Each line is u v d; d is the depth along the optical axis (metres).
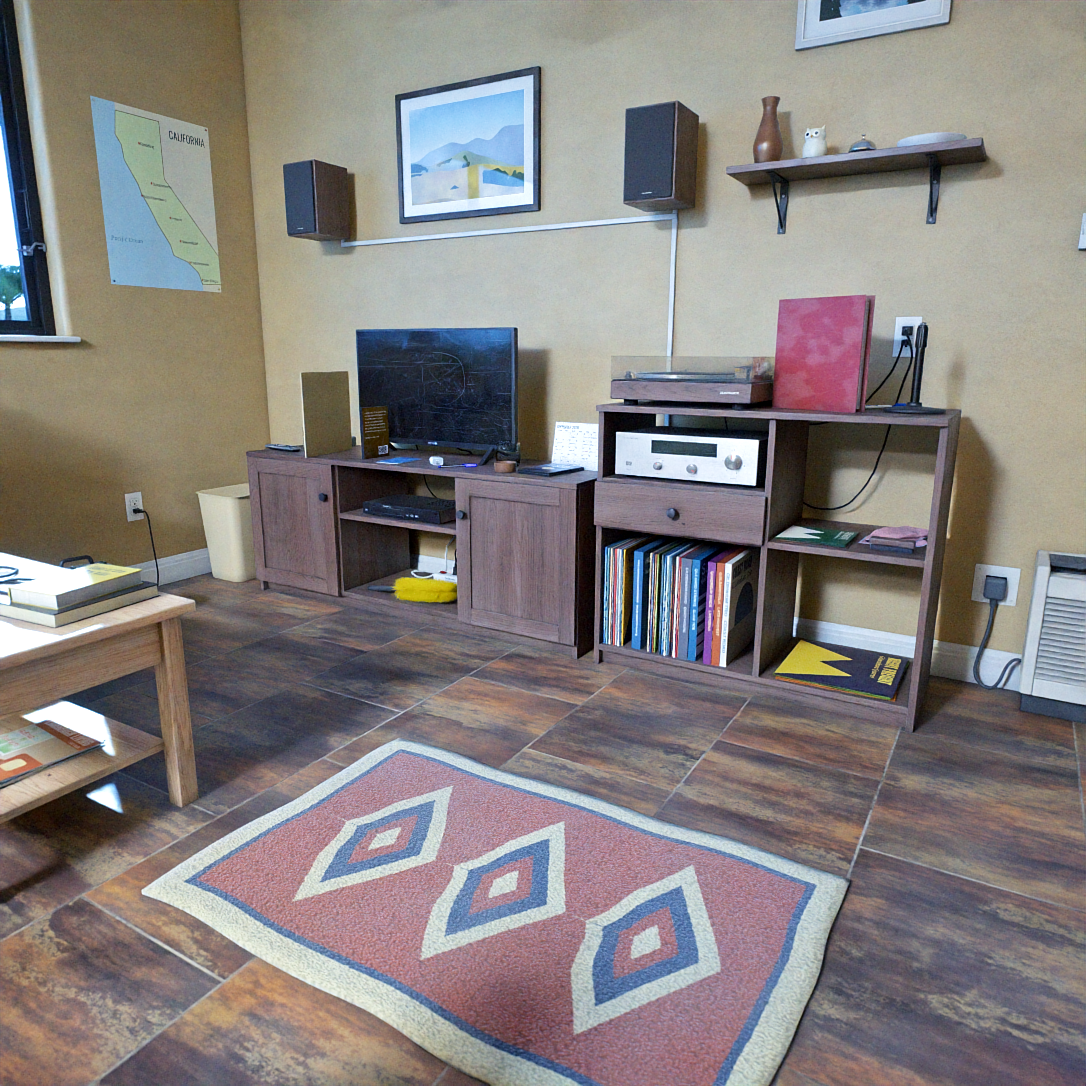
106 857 1.572
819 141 2.247
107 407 3.128
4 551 2.869
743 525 2.207
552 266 2.896
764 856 1.568
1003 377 2.250
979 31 2.127
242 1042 1.153
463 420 2.923
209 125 3.359
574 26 2.684
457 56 2.928
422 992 1.231
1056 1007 1.222
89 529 3.125
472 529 2.698
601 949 1.328
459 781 1.838
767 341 2.560
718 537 2.250
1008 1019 1.199
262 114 3.460
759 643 2.271
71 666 1.509
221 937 1.359
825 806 1.761
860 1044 1.154
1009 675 2.375
